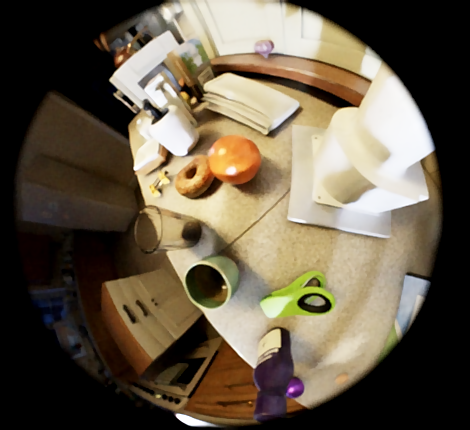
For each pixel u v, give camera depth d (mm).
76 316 717
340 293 113
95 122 768
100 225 1257
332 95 165
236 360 453
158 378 342
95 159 1077
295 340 116
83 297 876
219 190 219
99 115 1712
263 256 171
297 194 154
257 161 149
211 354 594
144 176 331
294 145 167
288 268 153
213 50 251
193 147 258
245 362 405
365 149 61
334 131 81
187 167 219
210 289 167
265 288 158
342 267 122
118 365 519
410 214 75
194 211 230
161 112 177
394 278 73
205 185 205
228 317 165
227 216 204
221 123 258
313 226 152
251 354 131
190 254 215
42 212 467
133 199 1732
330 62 100
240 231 191
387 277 81
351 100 105
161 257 1384
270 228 175
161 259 1378
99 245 1735
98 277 1325
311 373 77
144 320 582
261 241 176
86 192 935
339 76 97
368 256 107
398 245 82
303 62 132
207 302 133
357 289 102
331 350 84
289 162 183
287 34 95
